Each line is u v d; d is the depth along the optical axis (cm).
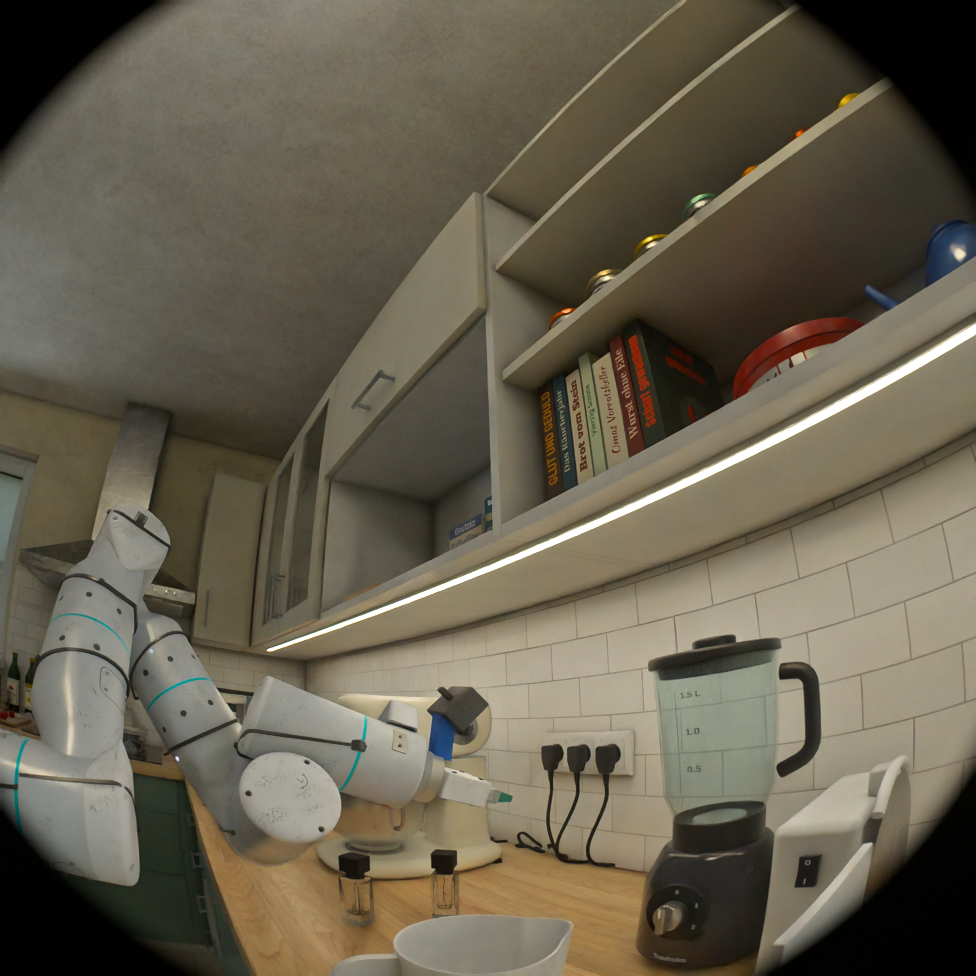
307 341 185.7
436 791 49.9
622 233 78.4
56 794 22.0
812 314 59.7
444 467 133.9
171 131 95.6
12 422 186.4
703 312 62.0
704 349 69.1
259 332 178.5
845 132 32.7
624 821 71.2
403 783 47.4
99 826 22.6
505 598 99.7
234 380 204.6
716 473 50.0
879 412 38.1
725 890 31.7
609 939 40.4
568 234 79.3
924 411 37.2
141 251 132.9
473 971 26.8
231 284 154.3
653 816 67.0
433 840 83.1
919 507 45.9
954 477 41.8
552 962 21.6
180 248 135.6
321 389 214.8
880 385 32.9
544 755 87.3
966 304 23.2
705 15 52.6
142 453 208.1
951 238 27.5
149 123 90.8
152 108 86.6
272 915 44.5
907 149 31.1
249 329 176.4
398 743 50.0
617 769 75.5
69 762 25.5
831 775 45.8
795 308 59.2
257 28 73.8
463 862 72.6
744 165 61.8
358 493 143.3
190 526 232.3
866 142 32.8
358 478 138.9
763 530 66.6
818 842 23.4
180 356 186.1
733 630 66.8
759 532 67.1
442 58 89.4
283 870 64.1
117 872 21.9
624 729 78.3
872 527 51.6
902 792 24.5
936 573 42.0
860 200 40.2
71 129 81.8
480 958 27.6
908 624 43.8
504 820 95.6
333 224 136.6
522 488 71.5
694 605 74.0
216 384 206.1
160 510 225.6
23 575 170.0
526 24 80.2
